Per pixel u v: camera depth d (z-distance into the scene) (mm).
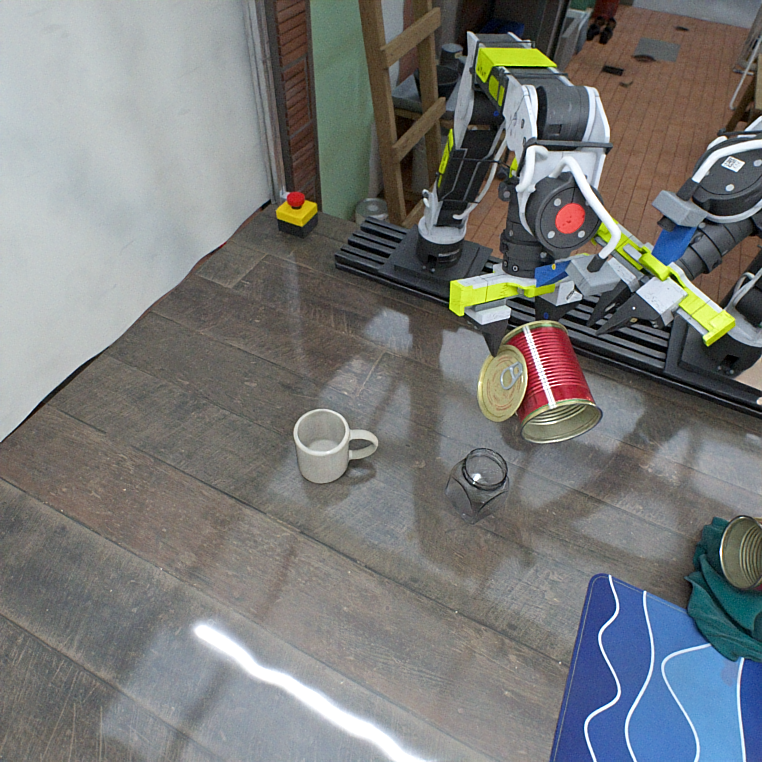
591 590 707
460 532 753
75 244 803
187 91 896
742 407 900
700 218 479
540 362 563
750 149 450
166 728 593
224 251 1126
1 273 725
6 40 617
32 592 678
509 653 656
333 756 583
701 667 654
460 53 2355
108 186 826
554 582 714
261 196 1224
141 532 733
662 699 630
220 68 952
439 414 881
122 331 962
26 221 723
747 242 2594
